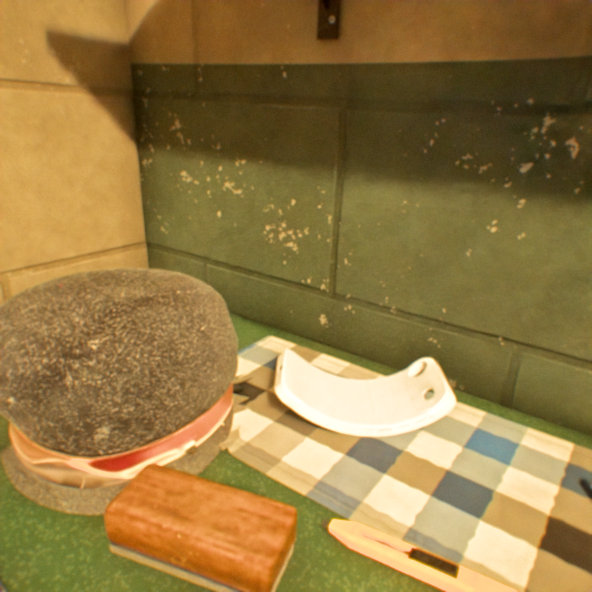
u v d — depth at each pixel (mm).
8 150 567
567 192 414
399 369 553
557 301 441
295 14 508
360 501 365
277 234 599
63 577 303
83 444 341
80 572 306
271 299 635
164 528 293
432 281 502
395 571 314
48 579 302
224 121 598
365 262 540
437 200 476
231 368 424
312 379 470
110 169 672
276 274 618
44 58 576
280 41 526
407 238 504
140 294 402
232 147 602
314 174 546
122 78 656
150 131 675
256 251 626
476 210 458
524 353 470
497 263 461
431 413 423
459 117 445
